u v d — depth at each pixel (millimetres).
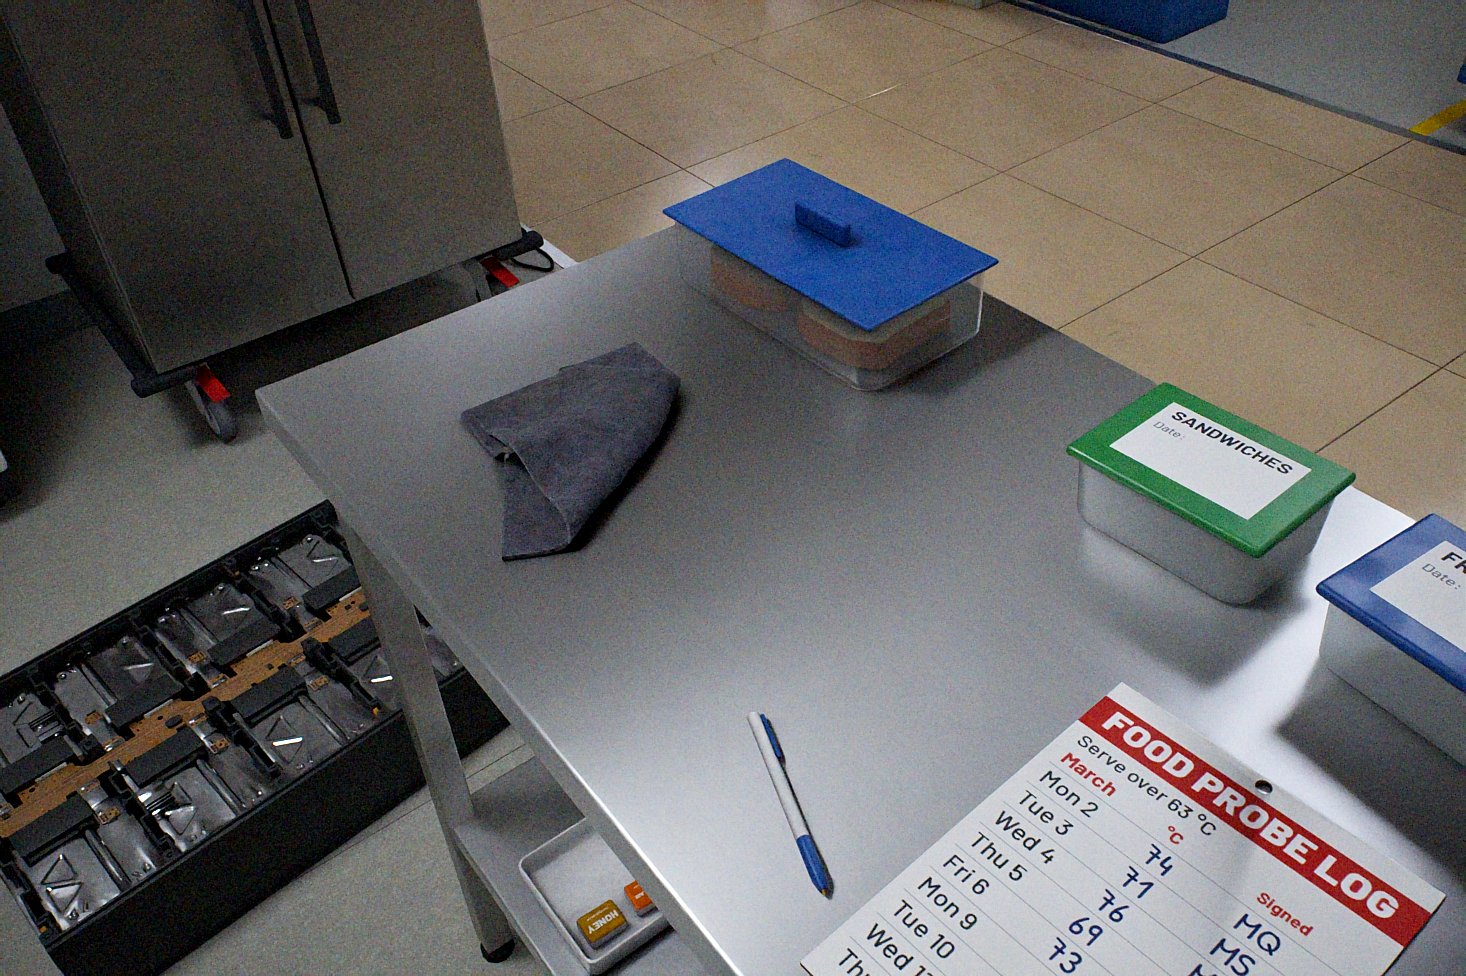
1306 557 914
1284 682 827
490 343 1187
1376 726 797
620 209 3309
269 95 2234
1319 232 3022
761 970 693
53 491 2519
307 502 2452
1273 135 3421
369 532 998
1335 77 3679
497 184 2652
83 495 2504
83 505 2480
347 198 2470
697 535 966
